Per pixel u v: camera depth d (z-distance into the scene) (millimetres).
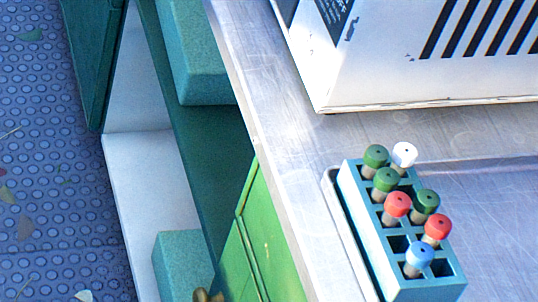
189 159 1603
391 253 981
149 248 1919
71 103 2286
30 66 2347
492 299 1015
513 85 1158
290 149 1120
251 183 1235
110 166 2035
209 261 1821
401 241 1004
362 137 1141
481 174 1118
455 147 1145
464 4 1054
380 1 1031
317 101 1137
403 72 1113
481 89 1154
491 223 1076
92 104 2044
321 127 1145
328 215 1067
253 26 1240
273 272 1186
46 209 2096
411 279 992
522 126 1175
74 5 2184
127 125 2081
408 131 1154
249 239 1254
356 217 1032
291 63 1205
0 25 2423
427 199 989
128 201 1984
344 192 1055
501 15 1074
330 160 1116
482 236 1064
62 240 2051
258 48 1216
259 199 1218
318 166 1109
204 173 1588
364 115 1163
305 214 1065
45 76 2331
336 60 1088
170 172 2039
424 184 1101
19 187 2125
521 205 1095
